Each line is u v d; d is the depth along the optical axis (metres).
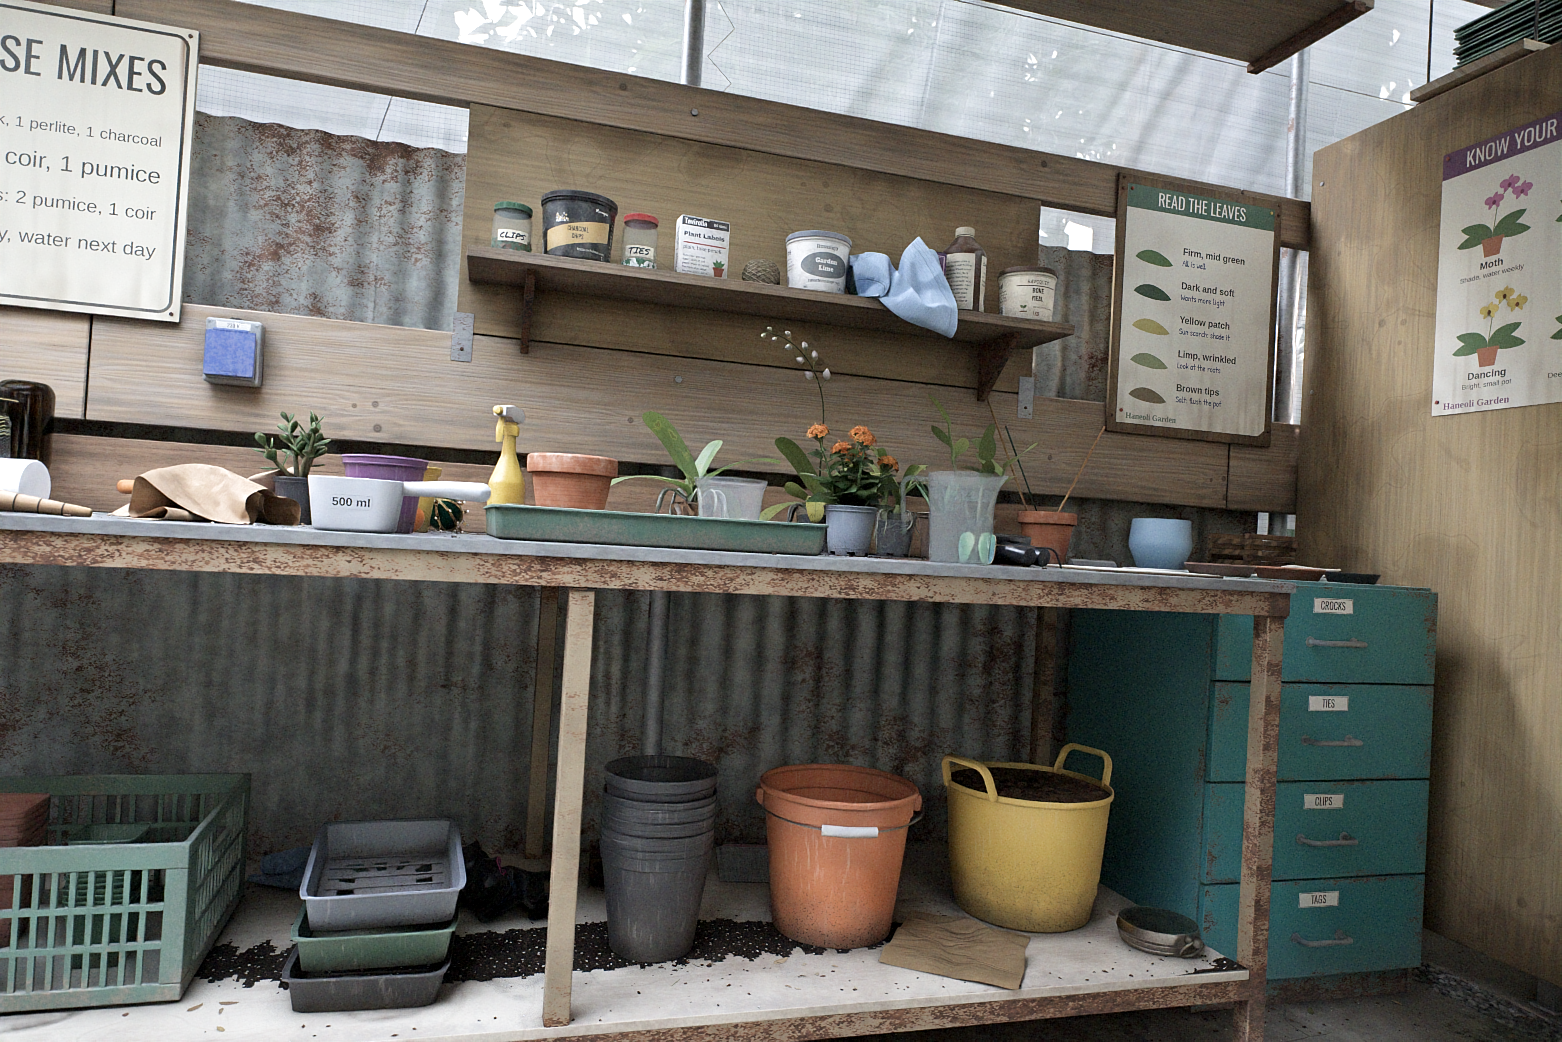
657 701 2.178
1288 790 1.960
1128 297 2.447
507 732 2.142
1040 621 2.347
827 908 1.638
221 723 1.998
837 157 2.245
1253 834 1.669
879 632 2.389
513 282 2.008
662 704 2.188
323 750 2.043
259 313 1.913
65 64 1.808
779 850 1.683
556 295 2.070
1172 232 2.483
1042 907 1.753
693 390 2.152
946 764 1.852
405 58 1.987
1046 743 2.334
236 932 1.574
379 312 2.073
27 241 1.792
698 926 1.704
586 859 2.019
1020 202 2.376
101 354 1.838
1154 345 2.469
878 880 1.654
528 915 1.686
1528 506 2.012
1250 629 1.934
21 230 1.789
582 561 1.342
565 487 1.580
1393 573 2.302
